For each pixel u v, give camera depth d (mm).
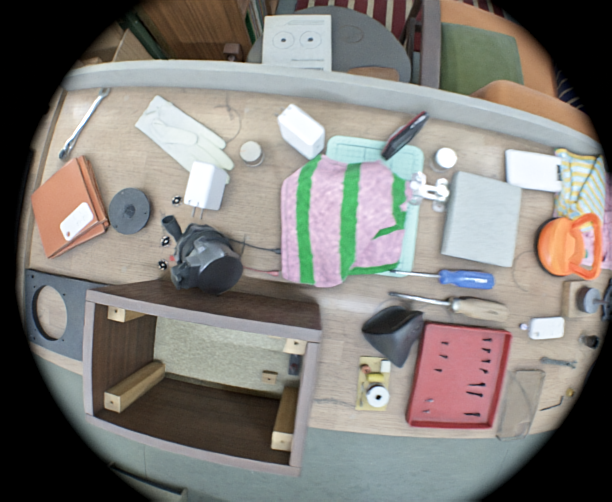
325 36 757
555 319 450
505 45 753
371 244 438
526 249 465
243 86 460
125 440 1230
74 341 444
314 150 433
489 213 442
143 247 466
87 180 450
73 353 443
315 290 463
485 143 472
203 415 362
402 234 443
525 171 454
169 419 336
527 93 473
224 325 298
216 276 374
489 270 464
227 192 469
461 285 439
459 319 461
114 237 467
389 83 415
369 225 399
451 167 471
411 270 464
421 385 454
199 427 334
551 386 455
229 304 357
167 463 1226
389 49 767
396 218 429
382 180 412
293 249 444
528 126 429
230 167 467
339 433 1234
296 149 472
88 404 294
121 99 477
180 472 1225
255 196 469
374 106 471
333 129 473
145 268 465
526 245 465
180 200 467
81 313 446
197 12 828
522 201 468
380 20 1304
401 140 411
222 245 390
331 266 422
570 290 442
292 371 427
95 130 475
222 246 387
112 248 466
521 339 459
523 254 465
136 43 870
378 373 456
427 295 462
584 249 435
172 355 447
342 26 770
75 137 468
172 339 448
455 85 779
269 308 369
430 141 472
